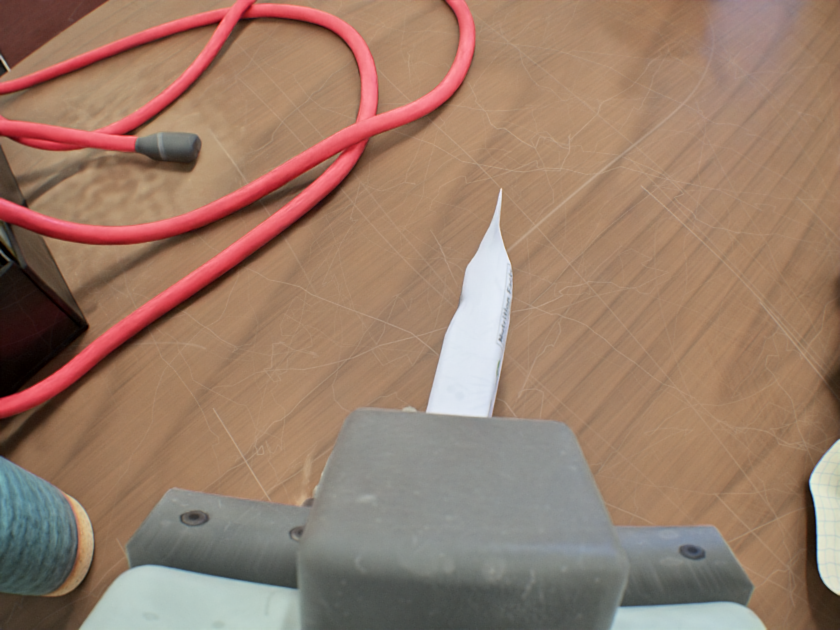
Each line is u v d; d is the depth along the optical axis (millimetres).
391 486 66
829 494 181
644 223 239
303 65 293
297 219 246
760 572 177
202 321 233
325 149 249
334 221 248
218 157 269
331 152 250
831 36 292
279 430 212
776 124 260
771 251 230
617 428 204
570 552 55
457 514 61
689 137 258
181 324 233
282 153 267
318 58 294
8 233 198
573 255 234
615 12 300
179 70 301
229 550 86
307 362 223
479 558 55
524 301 227
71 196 269
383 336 225
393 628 56
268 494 203
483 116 268
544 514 61
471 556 55
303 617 57
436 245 240
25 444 215
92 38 328
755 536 183
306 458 207
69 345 233
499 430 82
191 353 227
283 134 272
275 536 91
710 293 224
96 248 253
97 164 276
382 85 281
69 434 216
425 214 247
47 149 265
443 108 272
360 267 238
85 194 268
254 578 82
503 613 55
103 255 251
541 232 240
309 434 211
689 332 217
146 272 245
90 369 227
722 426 201
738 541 183
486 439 79
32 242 224
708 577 83
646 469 197
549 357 217
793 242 231
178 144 260
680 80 274
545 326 222
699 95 270
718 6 303
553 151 257
